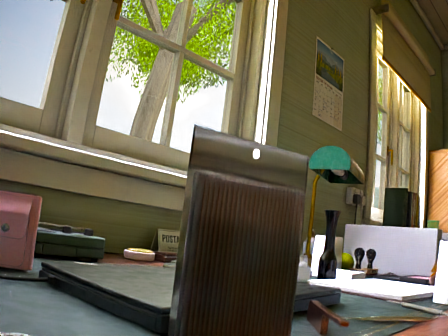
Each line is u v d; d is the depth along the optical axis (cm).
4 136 70.7
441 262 58.0
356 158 189.0
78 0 95.5
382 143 243.1
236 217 25.2
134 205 97.4
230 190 25.2
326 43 172.4
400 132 266.1
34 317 27.0
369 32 210.8
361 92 197.1
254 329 25.3
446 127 324.1
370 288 63.6
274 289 26.5
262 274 26.0
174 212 106.6
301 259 78.3
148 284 38.4
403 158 286.3
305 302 44.4
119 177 93.0
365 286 66.2
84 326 27.2
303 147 154.1
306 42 159.7
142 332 28.2
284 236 27.4
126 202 95.8
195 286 23.2
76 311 31.1
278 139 142.1
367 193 194.0
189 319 22.8
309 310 38.7
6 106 82.3
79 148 90.2
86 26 95.4
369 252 112.5
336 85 176.7
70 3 93.9
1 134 70.3
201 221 23.8
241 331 24.7
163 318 28.3
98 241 68.6
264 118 136.5
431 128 296.0
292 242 27.8
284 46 144.9
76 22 95.2
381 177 239.1
